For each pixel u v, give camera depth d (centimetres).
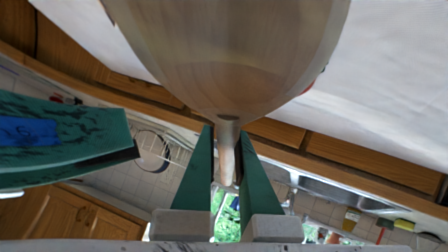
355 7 27.8
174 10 5.0
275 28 5.4
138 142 107.3
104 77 93.4
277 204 10.1
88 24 60.7
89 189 150.5
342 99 47.4
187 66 6.9
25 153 5.5
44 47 99.5
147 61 6.2
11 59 94.8
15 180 11.2
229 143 12.2
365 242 130.2
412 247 127.4
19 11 97.2
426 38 28.9
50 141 5.6
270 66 6.8
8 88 145.3
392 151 62.3
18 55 94.0
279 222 9.1
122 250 6.0
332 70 39.7
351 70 37.8
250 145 12.3
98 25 58.4
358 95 43.9
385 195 72.4
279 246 7.3
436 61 31.2
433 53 30.3
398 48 30.7
